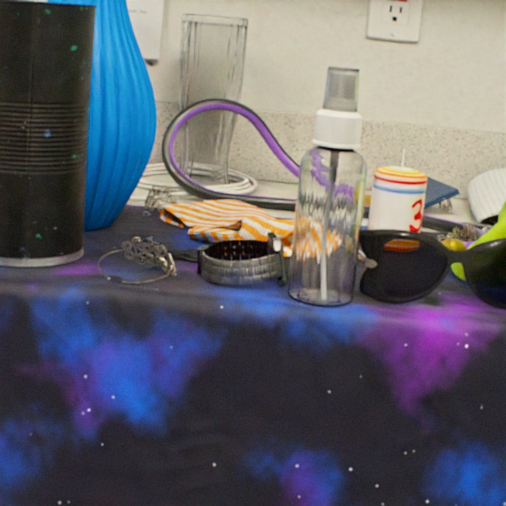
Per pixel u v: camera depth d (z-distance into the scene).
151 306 0.660
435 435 0.677
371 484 0.687
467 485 0.687
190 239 0.847
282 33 1.172
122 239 0.824
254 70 1.184
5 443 0.684
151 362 0.668
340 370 0.667
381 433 0.678
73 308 0.660
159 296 0.663
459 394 0.670
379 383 0.669
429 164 1.193
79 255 0.746
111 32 0.798
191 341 0.662
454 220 1.056
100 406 0.677
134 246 0.732
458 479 0.685
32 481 0.691
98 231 0.846
